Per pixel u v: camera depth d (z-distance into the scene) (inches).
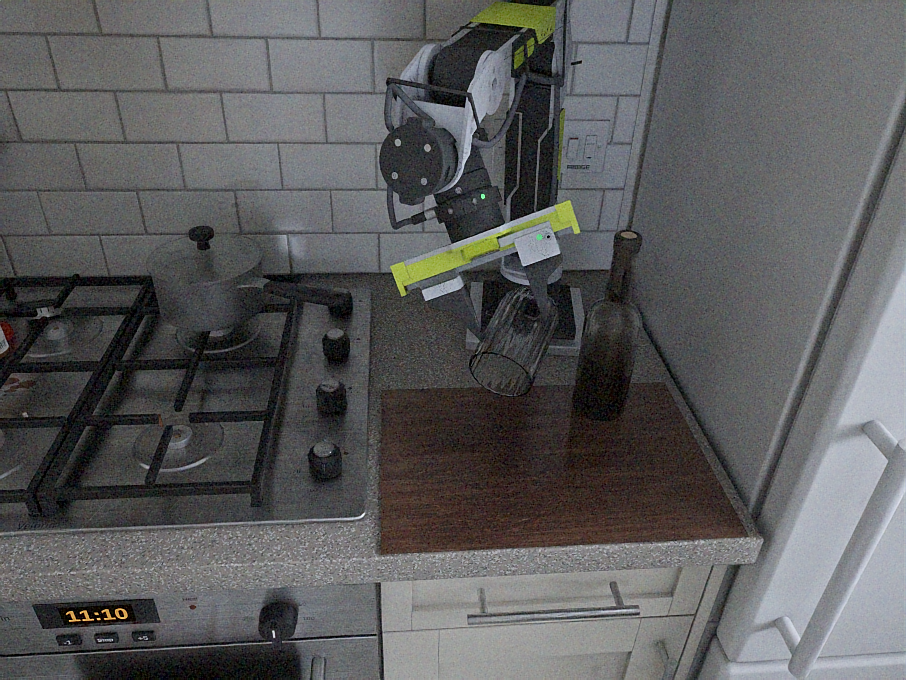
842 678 36.37
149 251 46.63
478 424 35.77
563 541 29.65
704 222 36.35
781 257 29.27
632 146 45.66
